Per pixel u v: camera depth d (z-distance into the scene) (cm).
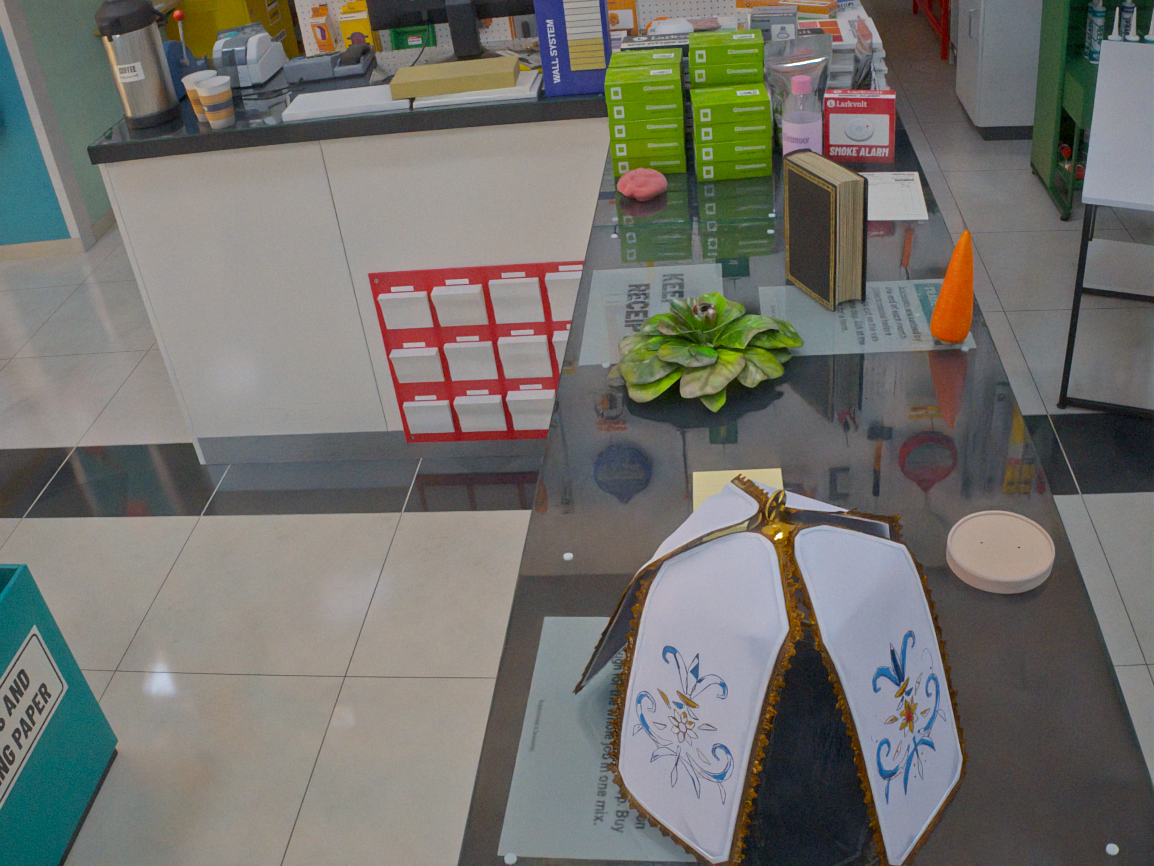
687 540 89.3
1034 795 93.9
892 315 163.4
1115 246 379.2
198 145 272.2
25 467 345.2
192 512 315.8
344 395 315.7
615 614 95.6
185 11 552.3
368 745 239.1
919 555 121.0
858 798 96.3
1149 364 325.7
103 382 385.1
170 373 317.1
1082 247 283.5
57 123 463.7
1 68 438.7
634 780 94.9
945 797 92.6
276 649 266.4
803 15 255.7
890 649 86.1
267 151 274.9
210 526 309.5
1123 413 304.3
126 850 220.6
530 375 304.1
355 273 292.8
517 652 115.8
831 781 98.1
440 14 285.1
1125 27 404.9
